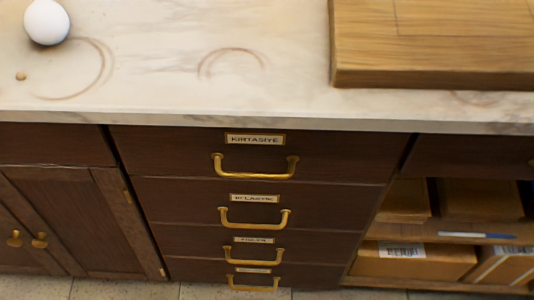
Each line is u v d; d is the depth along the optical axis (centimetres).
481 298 138.3
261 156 77.6
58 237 114.3
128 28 73.1
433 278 128.6
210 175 84.0
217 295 143.1
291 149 75.3
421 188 105.9
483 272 122.4
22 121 69.5
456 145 71.2
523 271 119.6
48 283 148.0
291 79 66.5
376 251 120.1
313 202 89.6
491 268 119.5
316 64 67.5
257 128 71.3
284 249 109.6
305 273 122.0
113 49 71.1
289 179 83.1
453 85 63.1
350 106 63.7
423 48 62.8
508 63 60.8
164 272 128.2
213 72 67.9
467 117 61.9
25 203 99.0
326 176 81.4
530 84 61.9
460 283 129.8
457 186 105.7
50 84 68.6
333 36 65.7
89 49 71.4
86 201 97.3
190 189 88.8
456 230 105.6
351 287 142.0
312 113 63.6
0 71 70.3
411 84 63.5
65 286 147.2
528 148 70.5
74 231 111.0
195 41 71.0
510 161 73.7
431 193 110.2
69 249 121.2
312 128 65.8
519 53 61.5
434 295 139.5
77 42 72.3
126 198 93.6
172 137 74.9
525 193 108.9
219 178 85.0
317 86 65.6
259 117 64.6
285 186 85.3
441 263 119.3
